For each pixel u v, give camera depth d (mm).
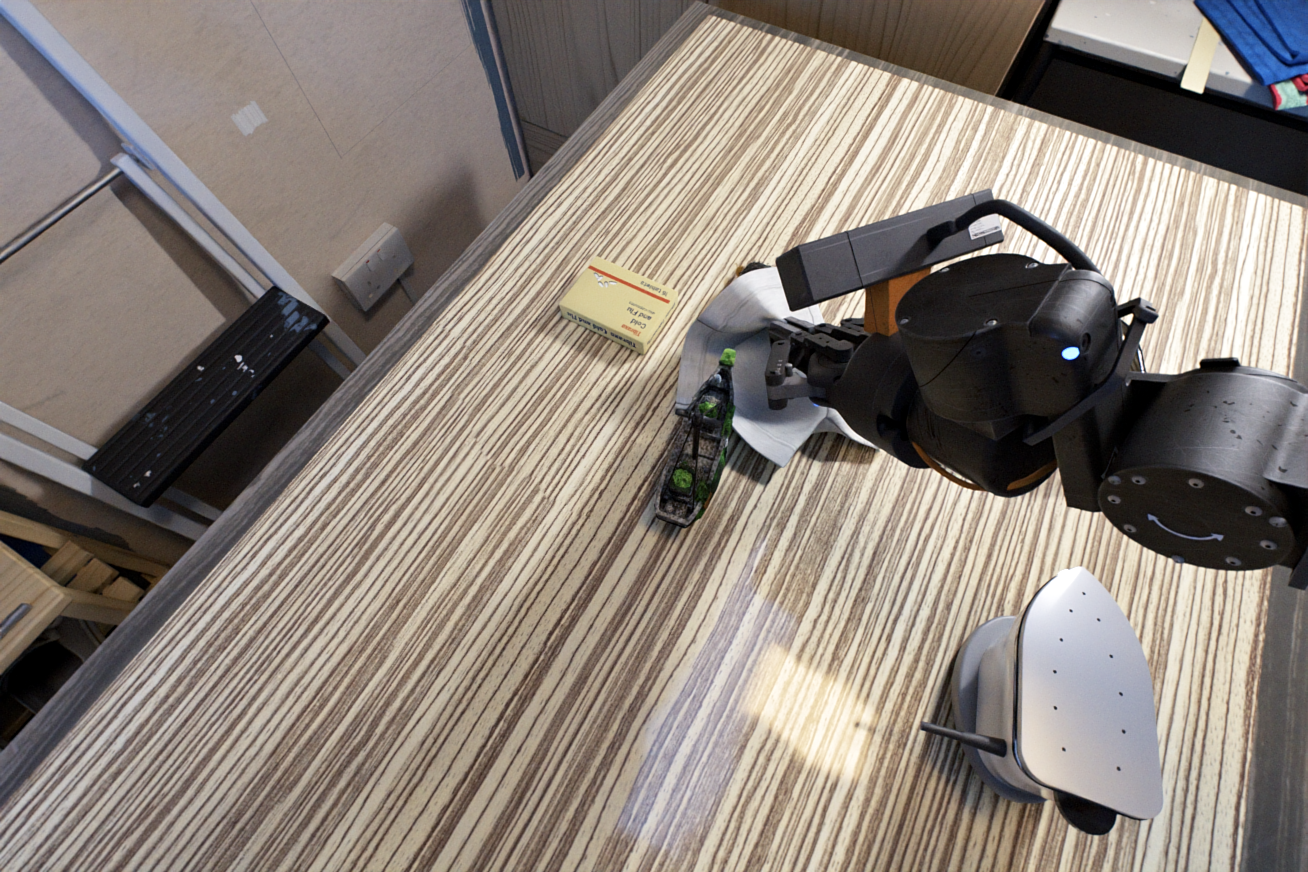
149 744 402
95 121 678
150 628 436
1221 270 582
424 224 1207
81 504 849
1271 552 200
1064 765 311
